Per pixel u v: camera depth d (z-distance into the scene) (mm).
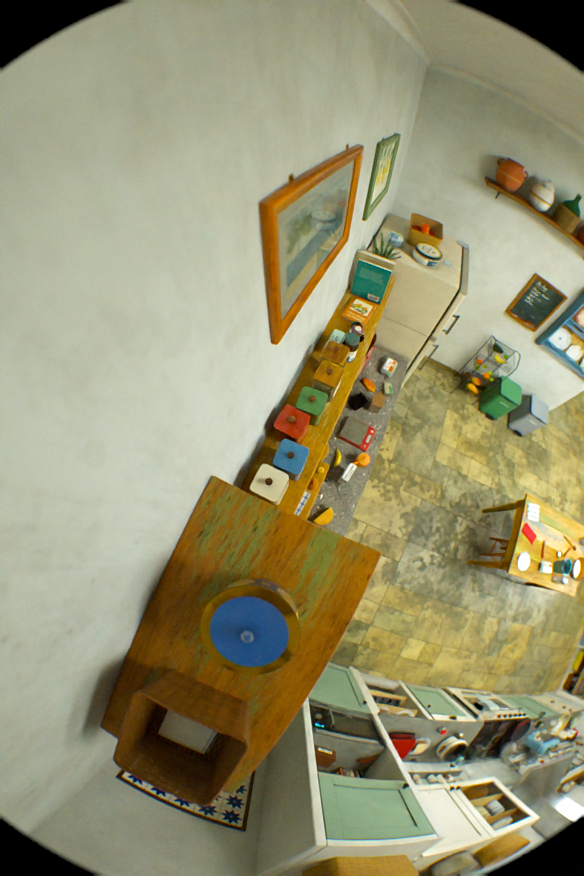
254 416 886
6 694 147
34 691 211
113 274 207
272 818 485
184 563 658
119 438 330
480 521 2632
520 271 1583
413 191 1495
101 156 110
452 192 1336
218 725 388
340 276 1143
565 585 1659
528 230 1226
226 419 672
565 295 1439
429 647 2231
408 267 1420
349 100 314
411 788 555
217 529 687
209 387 518
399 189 1534
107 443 310
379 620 2354
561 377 2170
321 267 773
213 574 651
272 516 698
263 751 478
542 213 956
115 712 491
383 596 2432
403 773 689
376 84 324
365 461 1823
